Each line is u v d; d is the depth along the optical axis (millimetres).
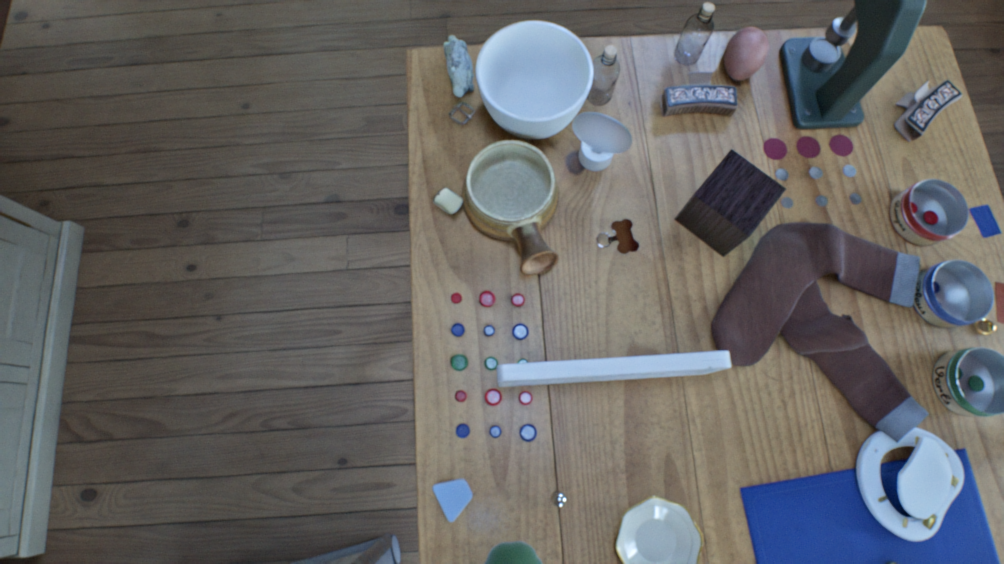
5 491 1231
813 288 711
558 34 716
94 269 1502
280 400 1415
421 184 753
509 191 743
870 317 710
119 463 1369
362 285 1497
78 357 1438
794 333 684
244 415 1404
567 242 733
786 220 744
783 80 802
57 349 1407
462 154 765
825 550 635
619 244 731
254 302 1482
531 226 683
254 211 1551
